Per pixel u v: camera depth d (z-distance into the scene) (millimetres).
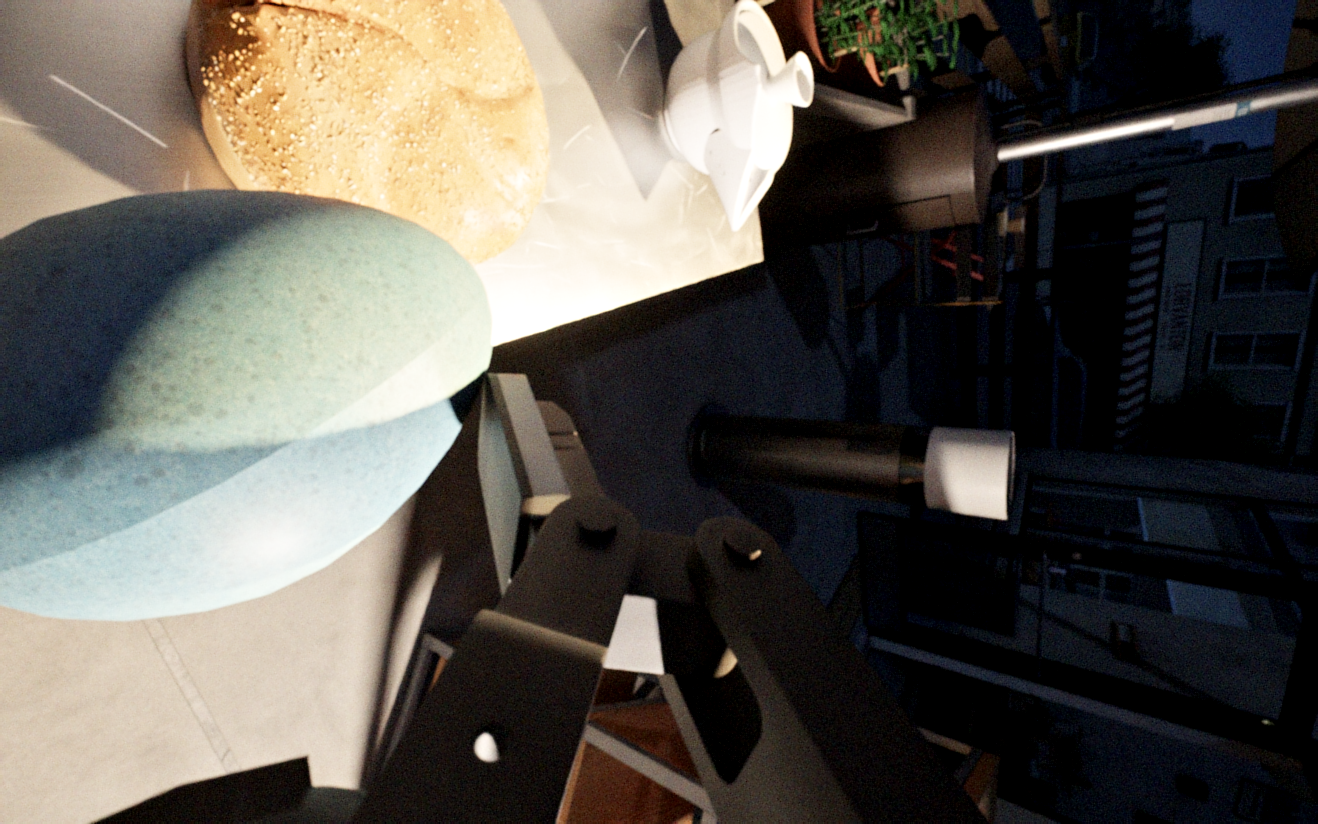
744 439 1833
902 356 4354
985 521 4614
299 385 65
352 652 1036
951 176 1715
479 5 182
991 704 6445
